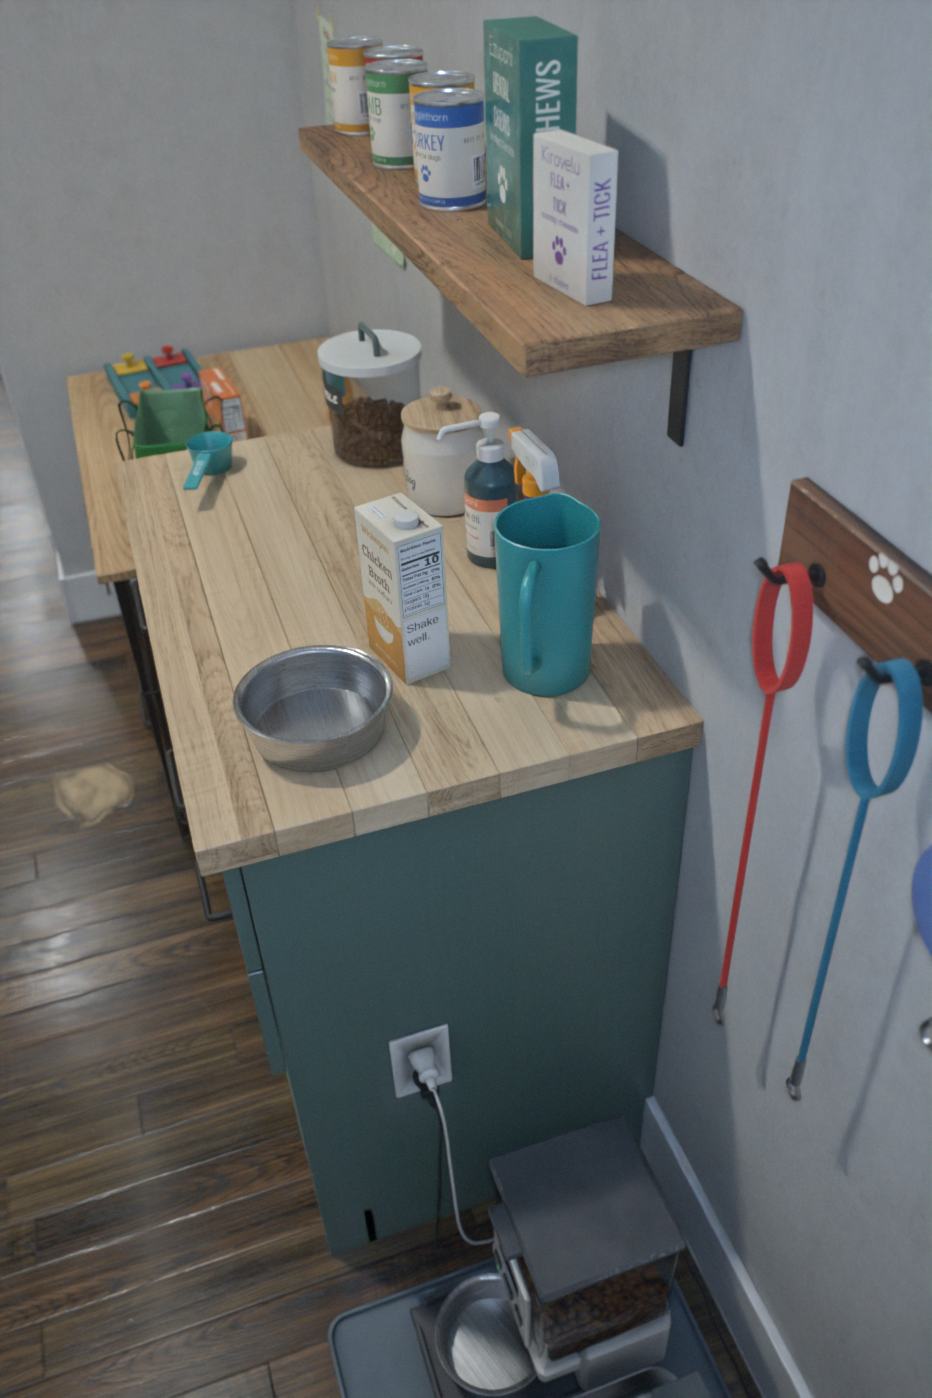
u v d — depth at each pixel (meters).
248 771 1.229
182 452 1.850
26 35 2.301
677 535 1.231
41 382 2.704
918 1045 1.004
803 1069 1.129
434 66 1.636
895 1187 1.101
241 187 2.599
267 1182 1.809
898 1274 1.136
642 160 1.115
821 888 1.106
